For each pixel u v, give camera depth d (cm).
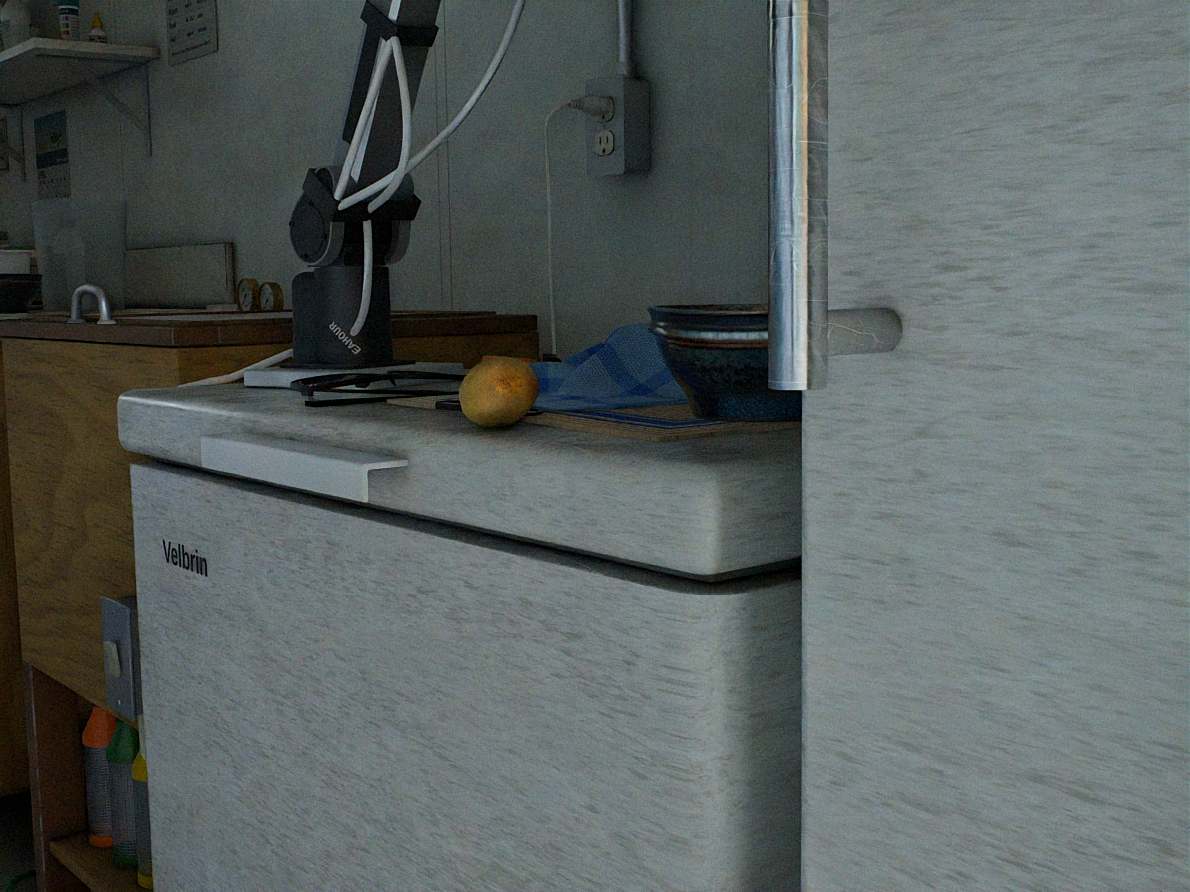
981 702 54.3
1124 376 48.6
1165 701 48.4
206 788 121.7
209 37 257.8
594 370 107.7
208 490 116.0
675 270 167.4
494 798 87.0
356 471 89.1
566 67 179.8
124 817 194.6
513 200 191.0
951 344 54.0
